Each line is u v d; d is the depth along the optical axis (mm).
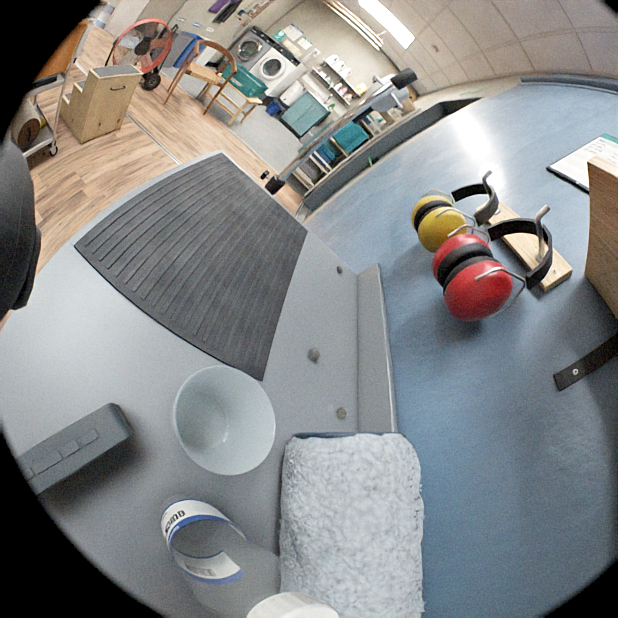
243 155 1918
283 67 2449
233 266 275
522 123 499
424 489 199
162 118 1049
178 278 198
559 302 220
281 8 1603
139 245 163
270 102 3292
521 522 89
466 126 793
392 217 710
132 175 772
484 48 889
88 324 91
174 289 188
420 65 2173
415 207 428
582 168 250
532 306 252
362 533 90
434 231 364
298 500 115
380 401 323
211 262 246
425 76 2398
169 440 114
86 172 453
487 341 279
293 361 291
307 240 479
